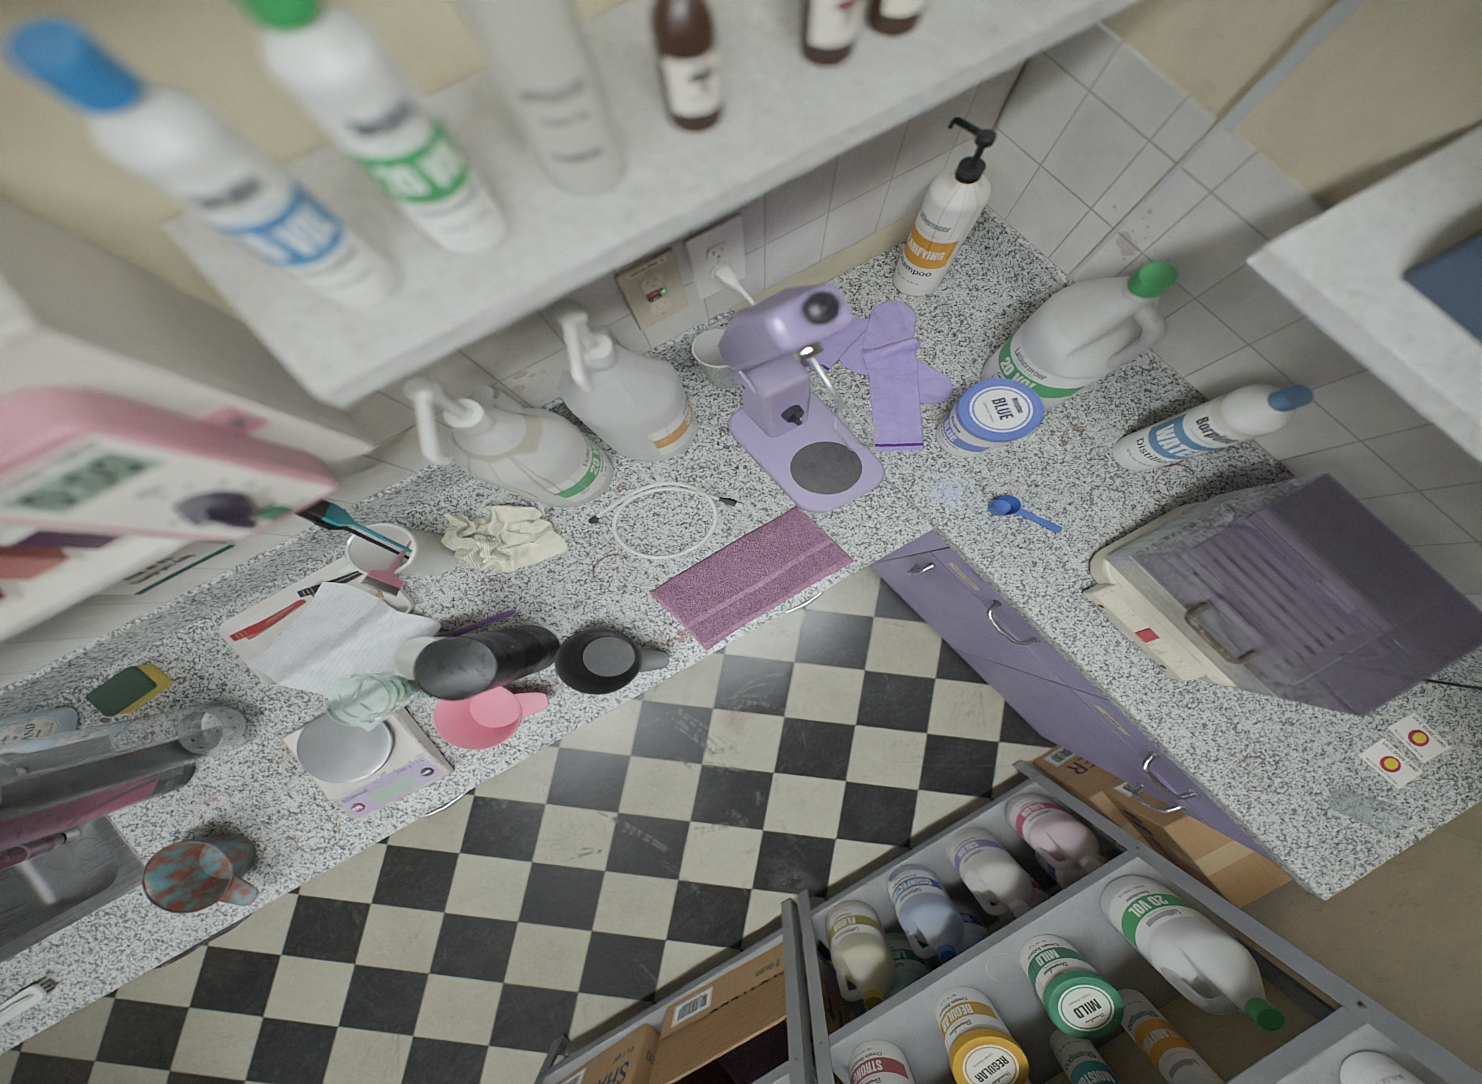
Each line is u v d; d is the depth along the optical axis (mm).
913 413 863
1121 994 1069
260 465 350
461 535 801
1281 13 460
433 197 291
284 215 261
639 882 1637
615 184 343
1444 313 376
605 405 635
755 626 825
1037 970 1022
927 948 1253
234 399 331
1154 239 673
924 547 985
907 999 1081
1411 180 390
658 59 307
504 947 1615
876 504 848
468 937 1619
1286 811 789
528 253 341
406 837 1655
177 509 339
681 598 820
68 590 423
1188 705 809
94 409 269
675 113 338
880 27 354
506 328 594
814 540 830
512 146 351
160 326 323
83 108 204
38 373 258
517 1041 1583
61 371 263
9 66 258
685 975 1604
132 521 335
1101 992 962
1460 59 410
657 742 1688
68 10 252
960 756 1681
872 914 1450
